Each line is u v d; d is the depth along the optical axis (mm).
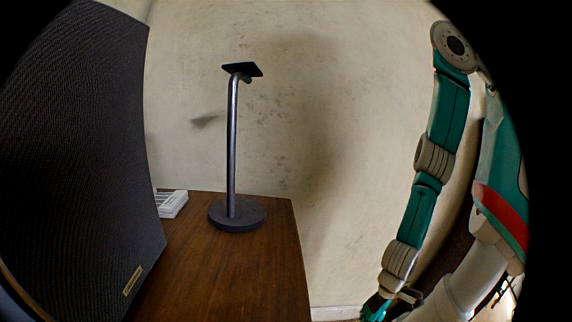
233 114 187
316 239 512
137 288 143
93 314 74
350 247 513
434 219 384
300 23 182
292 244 247
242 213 287
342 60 224
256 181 436
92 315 72
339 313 749
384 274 207
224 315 145
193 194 389
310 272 601
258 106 331
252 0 146
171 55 256
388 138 304
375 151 334
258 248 237
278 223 296
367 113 286
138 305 137
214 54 259
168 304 147
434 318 106
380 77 217
